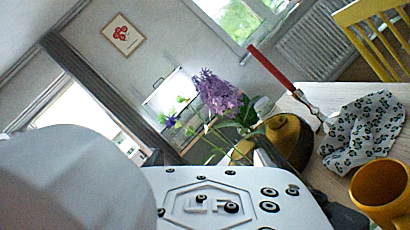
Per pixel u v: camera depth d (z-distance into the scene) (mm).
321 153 618
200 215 100
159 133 2459
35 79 2635
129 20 2688
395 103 548
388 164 351
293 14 2748
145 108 2662
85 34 2668
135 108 2471
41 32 2432
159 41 2691
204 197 110
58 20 2498
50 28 2496
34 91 2631
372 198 365
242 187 120
